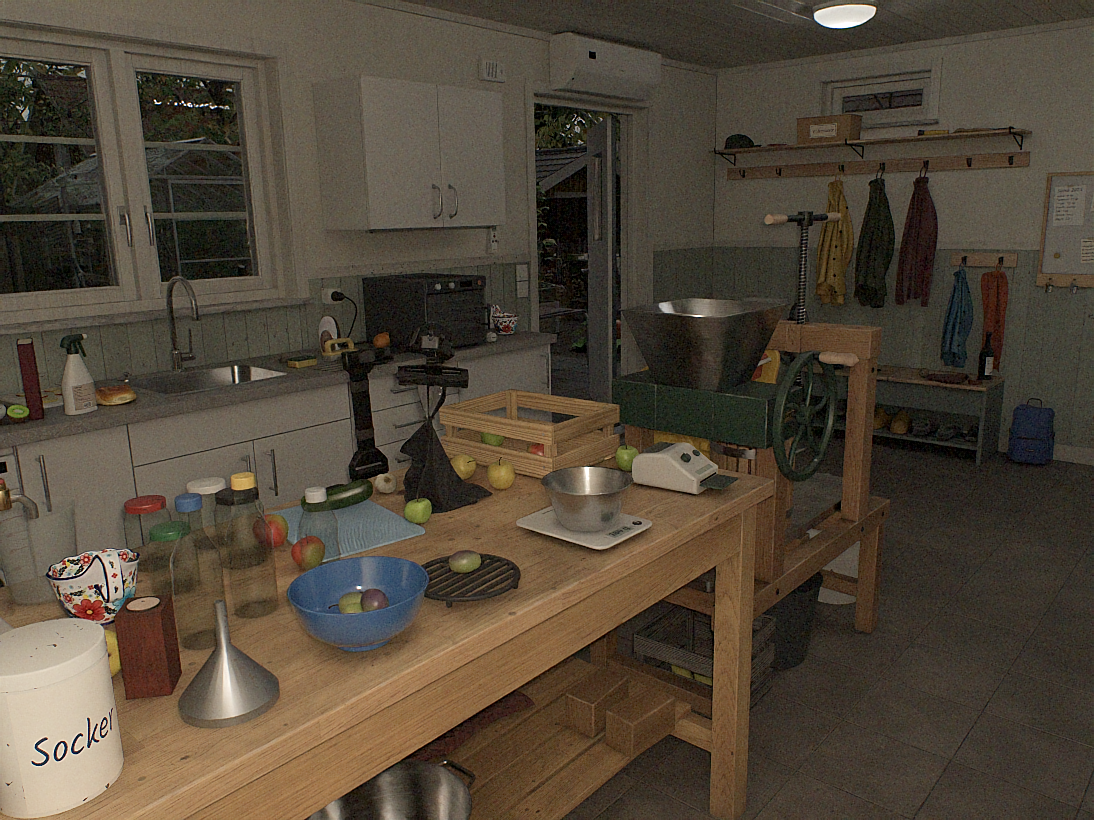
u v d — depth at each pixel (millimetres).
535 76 4572
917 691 2624
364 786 1693
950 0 4042
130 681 1084
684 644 2799
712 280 6243
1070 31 4547
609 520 1577
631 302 5665
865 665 2779
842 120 5168
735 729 2012
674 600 2324
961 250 5096
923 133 4953
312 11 3534
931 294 5254
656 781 2234
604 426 2071
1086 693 2595
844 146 5393
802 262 2725
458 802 1651
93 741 897
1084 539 3782
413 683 1155
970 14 4348
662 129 5515
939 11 4266
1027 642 2907
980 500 4308
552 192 18133
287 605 1346
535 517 1662
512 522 1689
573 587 1402
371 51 3775
